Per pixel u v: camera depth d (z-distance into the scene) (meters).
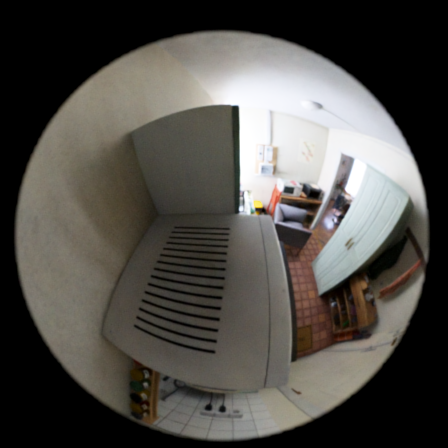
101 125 0.091
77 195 0.110
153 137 0.223
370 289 0.598
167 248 0.308
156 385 0.130
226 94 0.759
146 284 0.233
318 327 1.100
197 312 0.194
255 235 0.324
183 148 0.256
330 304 1.215
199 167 0.297
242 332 0.163
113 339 0.120
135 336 0.142
